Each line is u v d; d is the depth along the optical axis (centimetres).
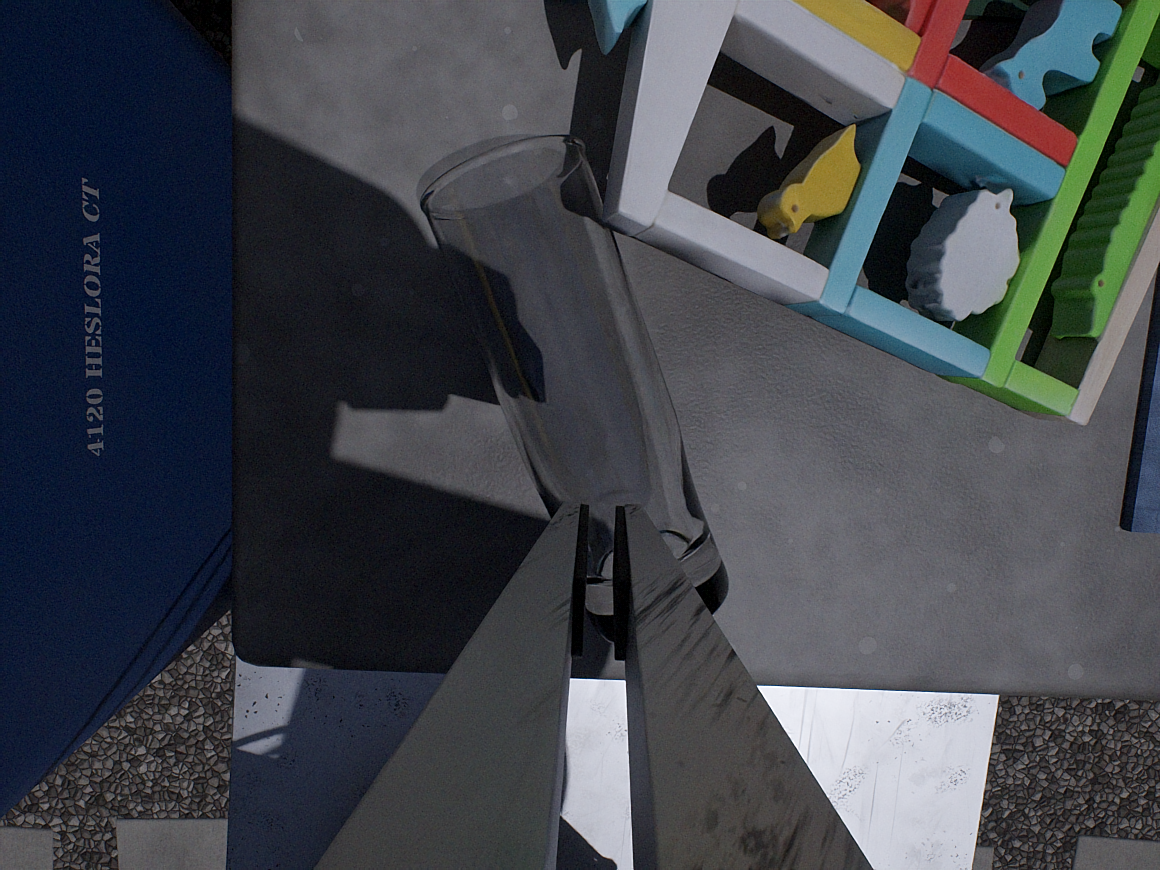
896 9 18.3
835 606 24.1
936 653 24.3
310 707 35.5
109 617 42.7
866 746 36.5
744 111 22.3
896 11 18.3
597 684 35.7
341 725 35.6
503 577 23.6
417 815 5.8
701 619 9.3
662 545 11.7
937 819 37.0
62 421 37.7
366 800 6.0
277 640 23.7
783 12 16.8
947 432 23.5
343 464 23.1
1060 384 21.0
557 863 36.7
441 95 22.0
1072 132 19.6
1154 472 23.4
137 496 45.2
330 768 35.8
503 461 23.2
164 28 45.9
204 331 53.2
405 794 6.0
